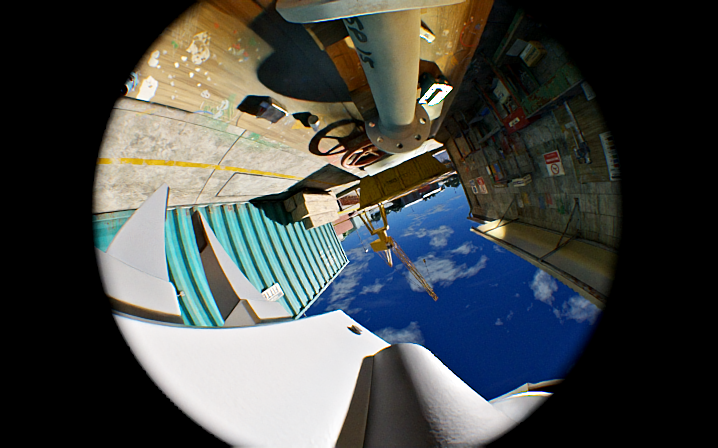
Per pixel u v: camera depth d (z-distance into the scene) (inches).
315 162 94.83
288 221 136.81
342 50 7.92
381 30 3.44
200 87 4.86
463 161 146.61
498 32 17.08
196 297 43.27
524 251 47.96
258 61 6.00
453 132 136.69
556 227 42.88
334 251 190.74
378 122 15.69
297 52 6.74
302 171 99.01
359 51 5.22
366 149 25.10
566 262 24.64
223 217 76.64
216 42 2.96
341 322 2.29
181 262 43.00
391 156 36.35
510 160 71.67
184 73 3.11
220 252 2.00
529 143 48.48
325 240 181.46
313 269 139.62
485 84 54.49
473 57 33.86
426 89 13.61
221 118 8.55
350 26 3.59
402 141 15.39
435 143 159.48
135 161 13.62
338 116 16.85
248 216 96.82
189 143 28.12
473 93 64.30
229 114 8.75
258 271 86.78
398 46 4.29
